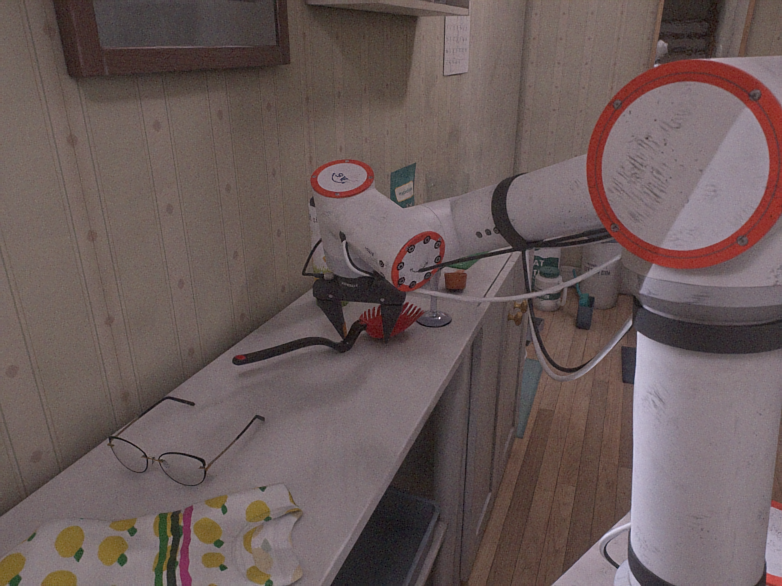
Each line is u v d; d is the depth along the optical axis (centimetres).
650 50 273.8
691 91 31.9
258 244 101.5
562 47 286.6
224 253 93.1
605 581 76.0
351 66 124.4
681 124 32.8
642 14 269.9
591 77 286.7
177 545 56.1
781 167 29.6
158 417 77.6
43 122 61.6
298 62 105.2
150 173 76.3
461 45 194.6
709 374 37.0
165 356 83.8
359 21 124.9
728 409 37.3
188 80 80.4
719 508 39.4
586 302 275.1
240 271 97.7
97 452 71.1
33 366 64.5
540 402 222.9
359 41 126.2
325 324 103.1
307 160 112.9
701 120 31.9
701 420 38.1
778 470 188.0
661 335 38.0
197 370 90.9
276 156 102.9
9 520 61.0
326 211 73.2
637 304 40.6
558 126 300.2
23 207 60.9
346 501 63.5
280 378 86.6
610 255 287.8
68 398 69.4
